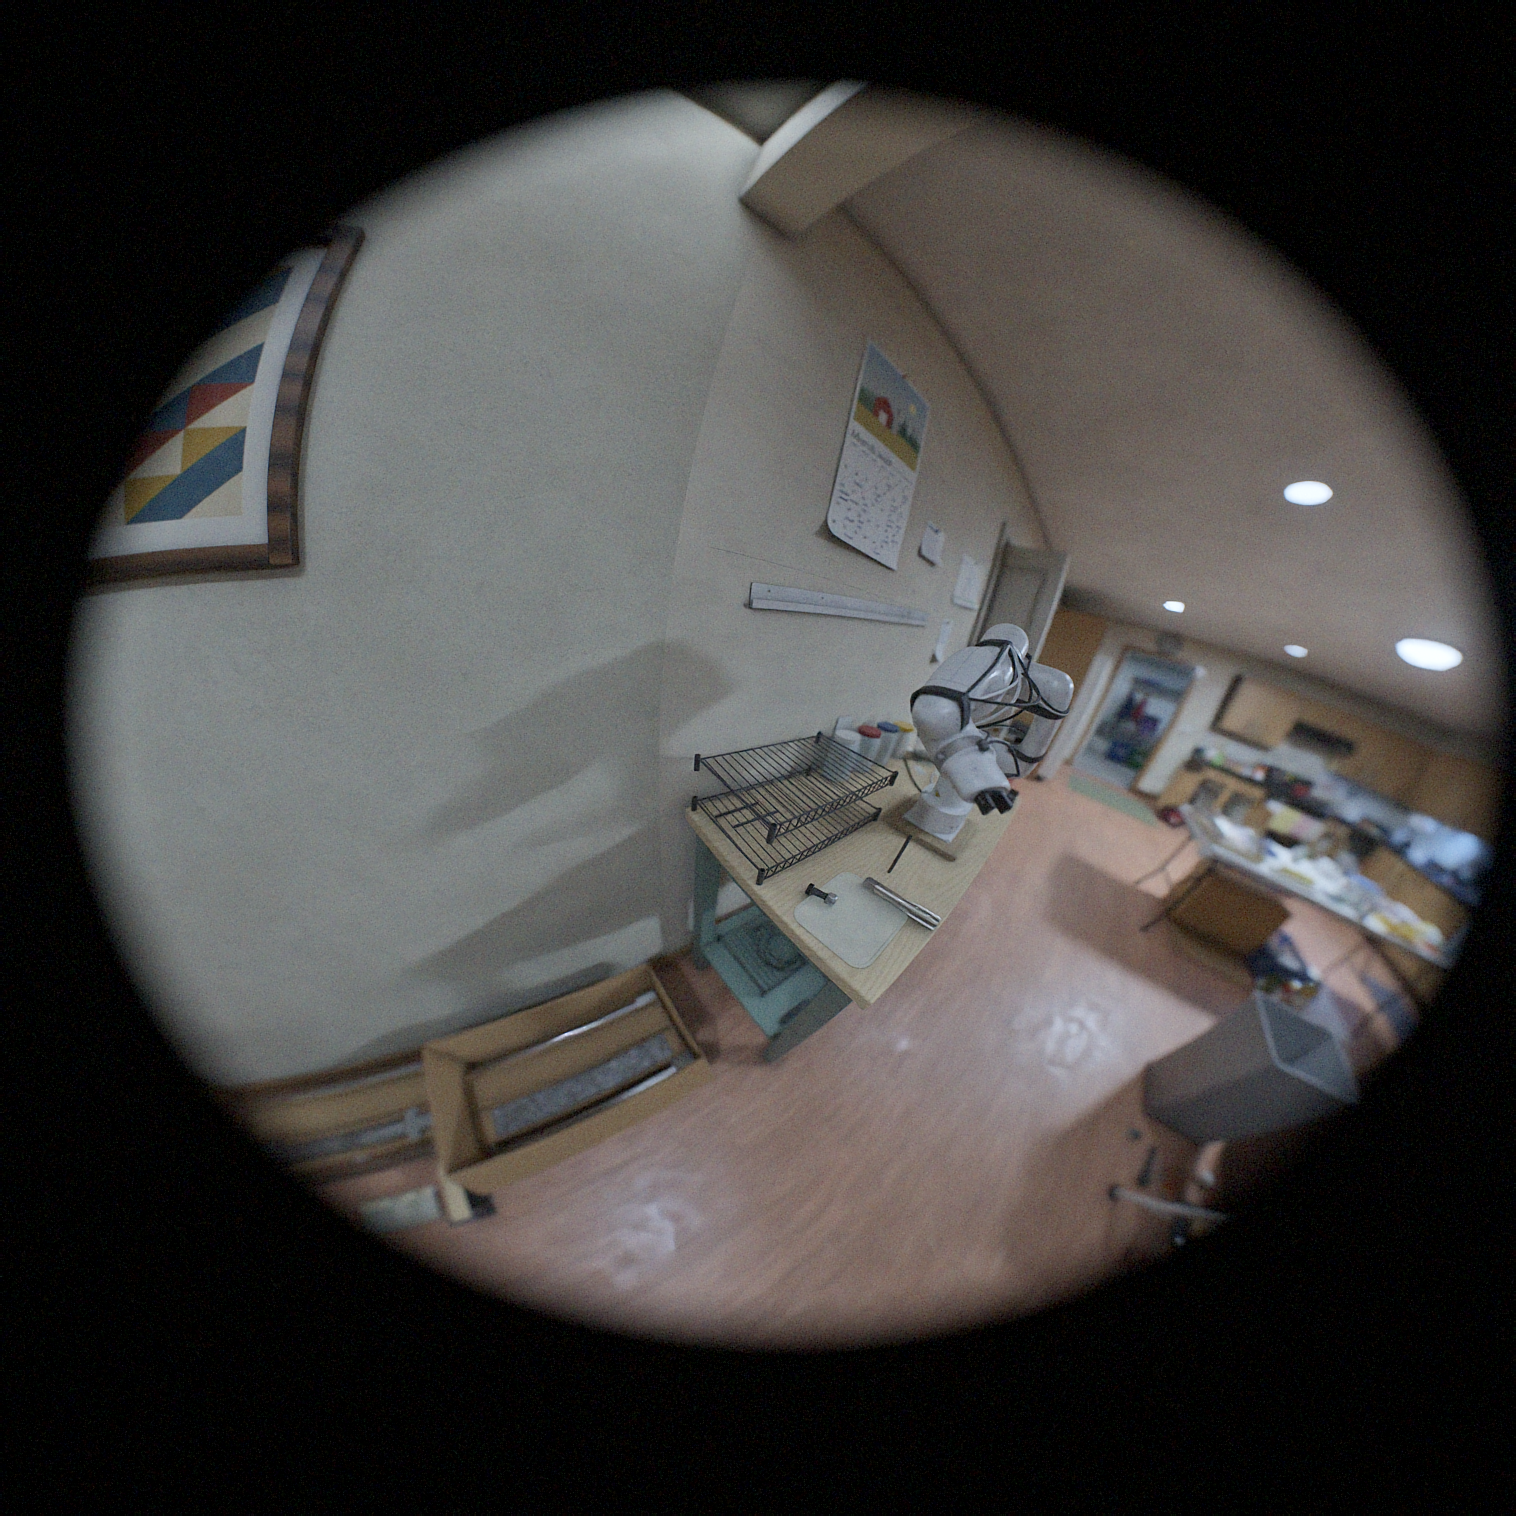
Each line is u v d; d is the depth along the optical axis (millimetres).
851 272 298
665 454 353
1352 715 1104
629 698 494
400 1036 331
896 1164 368
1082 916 1294
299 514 128
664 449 348
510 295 132
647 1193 257
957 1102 528
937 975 1003
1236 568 958
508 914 474
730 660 593
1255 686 1913
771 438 429
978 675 363
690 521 426
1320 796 1395
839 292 318
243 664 131
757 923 980
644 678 497
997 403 724
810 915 441
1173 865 1722
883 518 679
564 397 241
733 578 519
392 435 155
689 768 641
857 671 882
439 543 242
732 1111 500
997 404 729
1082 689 2668
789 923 423
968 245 224
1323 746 1389
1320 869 630
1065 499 1188
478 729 354
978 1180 294
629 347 242
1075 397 561
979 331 455
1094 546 1571
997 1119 456
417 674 279
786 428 433
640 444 326
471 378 171
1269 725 1818
